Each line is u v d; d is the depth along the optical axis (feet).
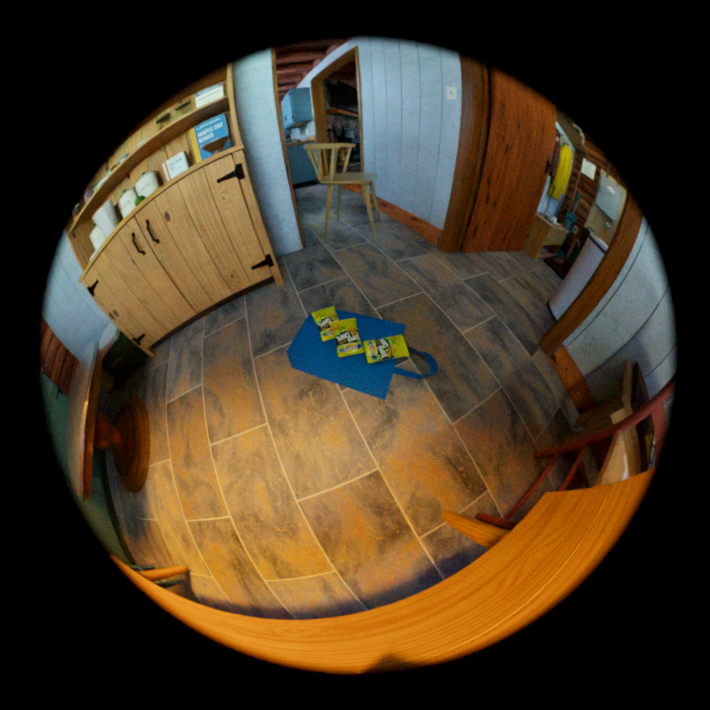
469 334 2.749
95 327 1.729
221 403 2.315
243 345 2.794
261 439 2.086
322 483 1.840
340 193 4.191
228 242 2.289
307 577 1.184
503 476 1.687
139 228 1.114
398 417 2.196
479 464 1.821
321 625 0.235
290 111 3.901
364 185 3.213
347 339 2.570
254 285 3.383
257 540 1.411
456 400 2.253
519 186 2.308
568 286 2.315
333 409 2.274
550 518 0.346
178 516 1.346
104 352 1.696
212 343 2.854
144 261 1.536
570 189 2.528
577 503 0.266
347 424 2.179
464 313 2.965
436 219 3.655
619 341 0.930
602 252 1.109
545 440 1.800
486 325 2.834
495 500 1.548
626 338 0.780
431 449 1.981
